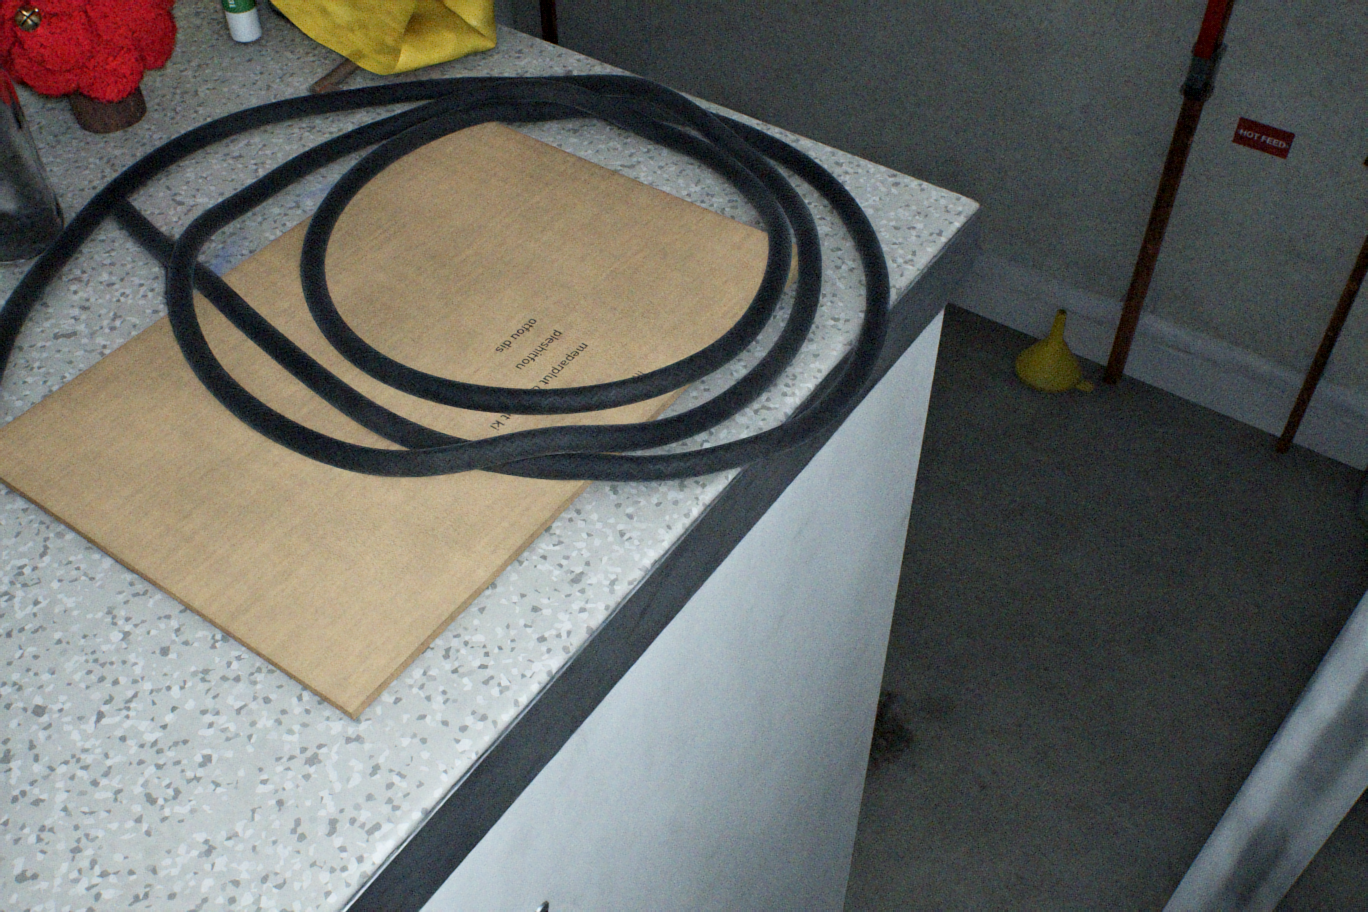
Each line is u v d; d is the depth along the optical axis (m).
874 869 1.327
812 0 1.760
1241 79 1.494
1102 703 1.454
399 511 0.445
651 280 0.524
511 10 1.833
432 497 0.449
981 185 1.777
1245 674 1.477
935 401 1.772
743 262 0.531
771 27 1.823
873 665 0.747
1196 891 0.384
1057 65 1.612
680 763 0.542
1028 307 1.832
